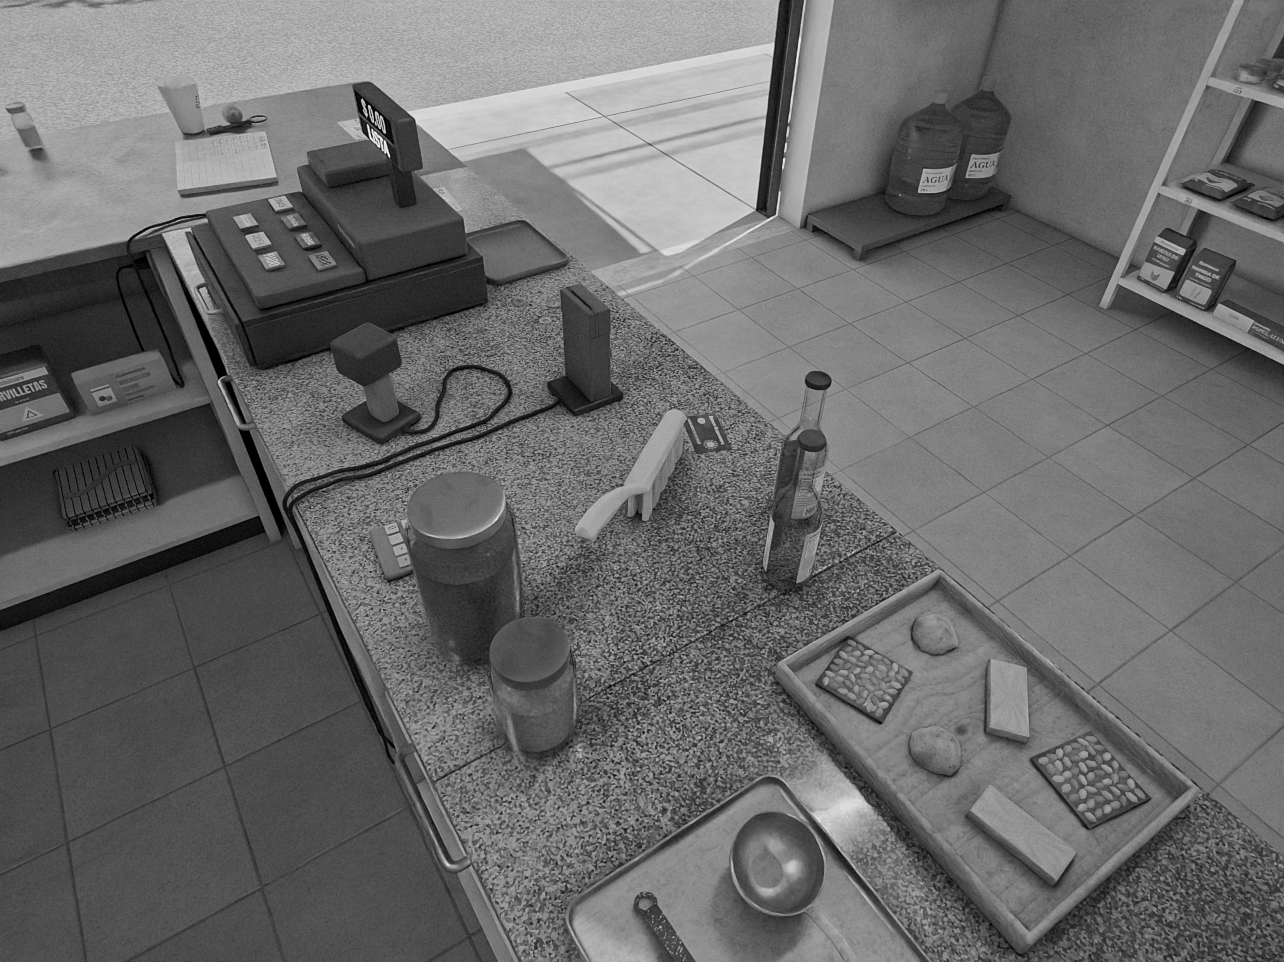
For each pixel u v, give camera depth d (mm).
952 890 791
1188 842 830
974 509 2484
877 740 894
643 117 4741
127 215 1749
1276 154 3031
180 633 2099
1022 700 917
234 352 1401
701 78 5246
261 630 2110
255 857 1703
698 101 4947
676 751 888
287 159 1975
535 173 4156
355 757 1865
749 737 902
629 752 886
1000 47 3752
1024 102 3749
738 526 1132
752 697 938
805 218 3770
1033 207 3892
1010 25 3679
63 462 2370
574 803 844
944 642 969
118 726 1909
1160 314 3308
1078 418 2813
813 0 3254
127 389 1940
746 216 3862
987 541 2390
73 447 2417
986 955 751
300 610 2158
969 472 2603
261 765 1847
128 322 2212
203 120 2137
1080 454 2678
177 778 1822
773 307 3288
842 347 3094
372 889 1662
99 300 2274
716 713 922
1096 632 2163
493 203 1832
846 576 1071
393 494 1162
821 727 905
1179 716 1988
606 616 1016
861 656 965
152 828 1742
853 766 877
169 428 2488
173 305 1822
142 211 1764
